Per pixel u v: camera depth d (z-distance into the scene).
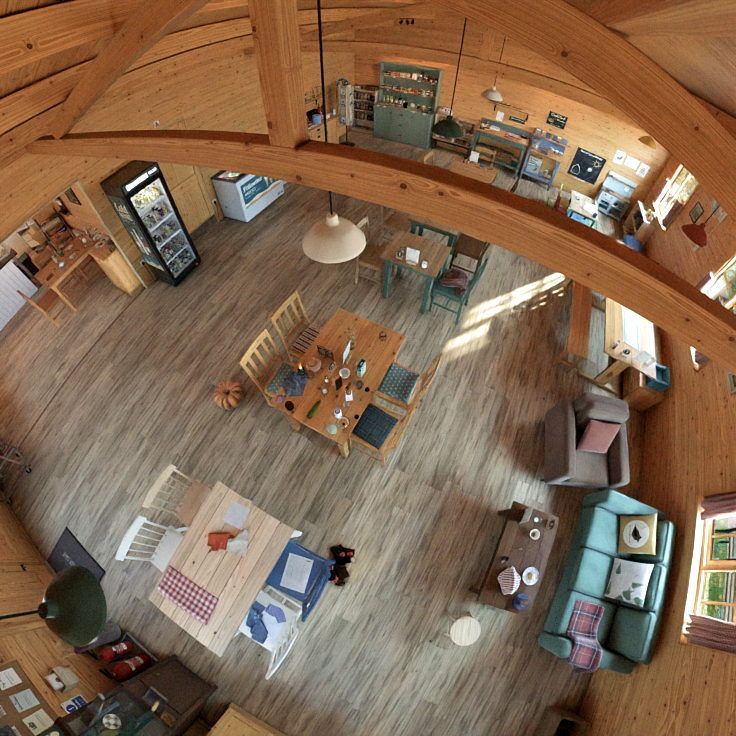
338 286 4.347
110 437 3.135
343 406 2.680
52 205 4.146
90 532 2.551
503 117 5.622
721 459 1.944
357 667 2.166
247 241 4.840
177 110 3.239
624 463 2.569
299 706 1.933
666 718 1.131
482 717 1.875
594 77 0.453
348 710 1.937
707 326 0.717
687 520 2.047
